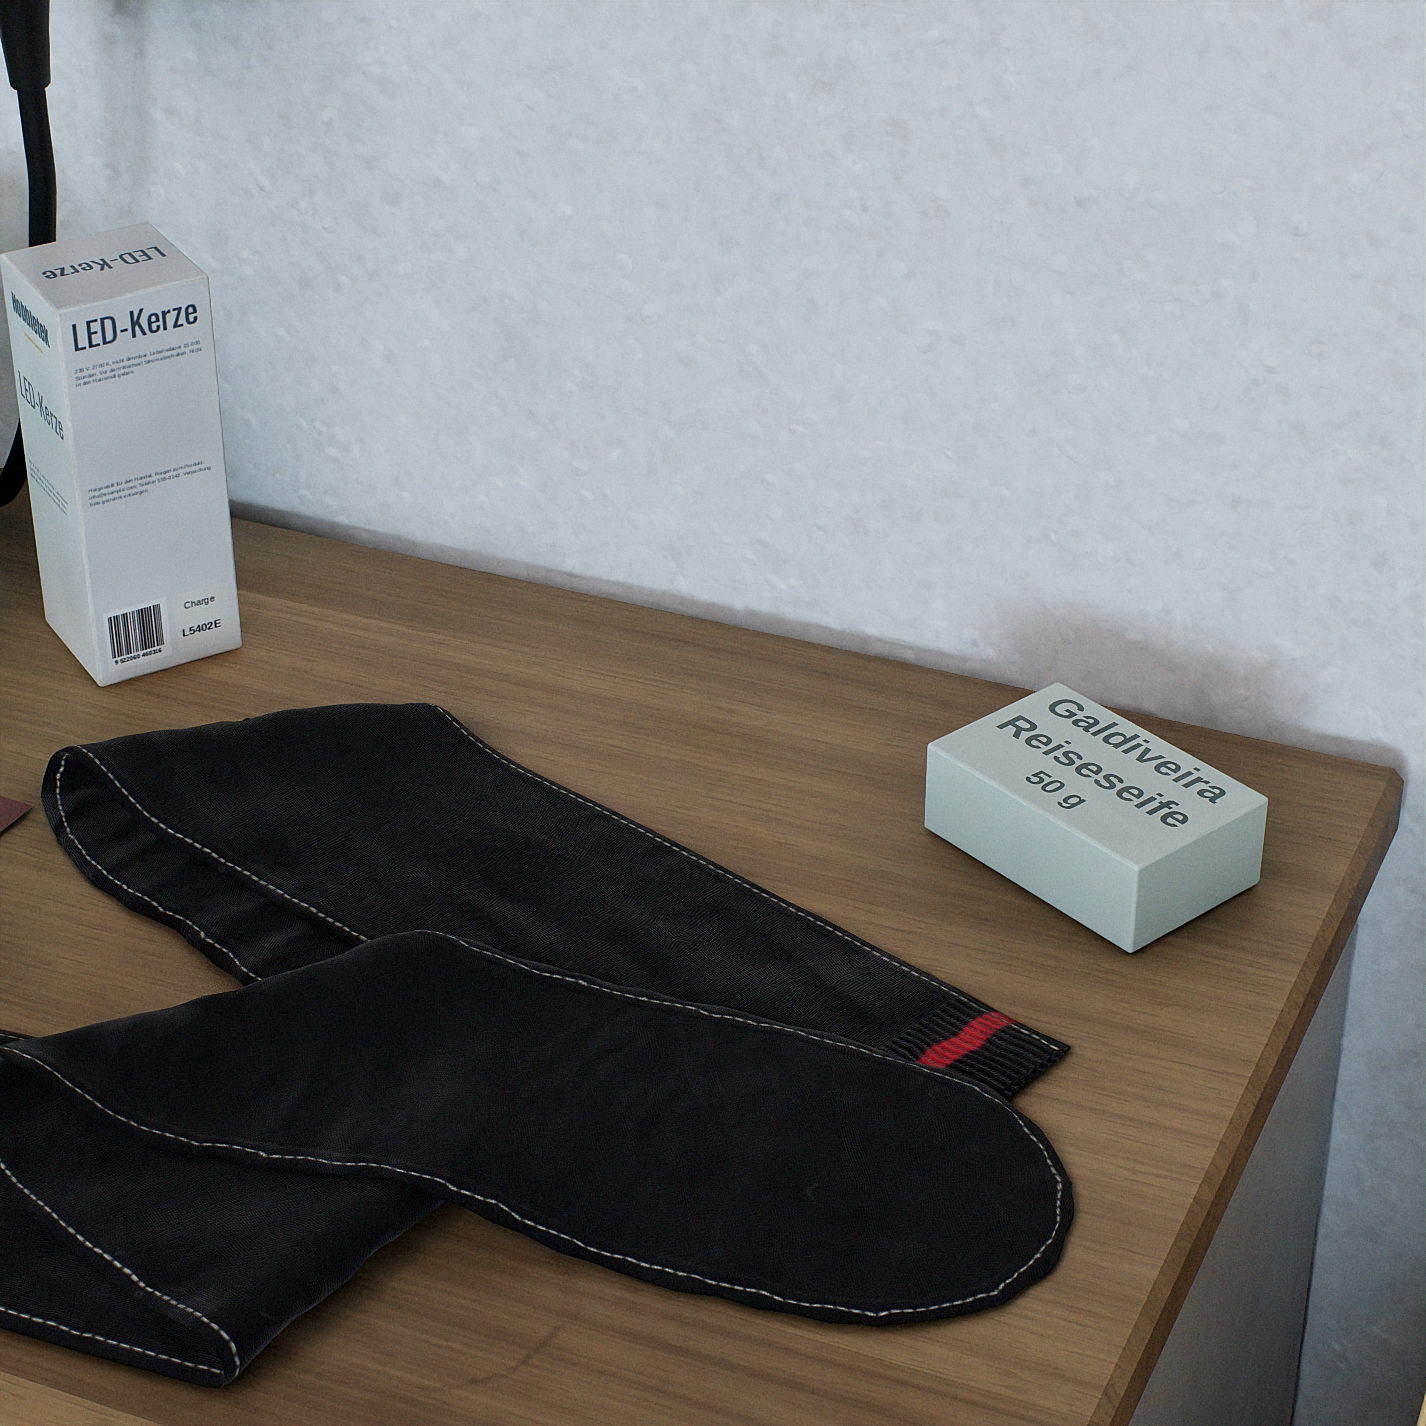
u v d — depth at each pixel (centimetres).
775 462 83.7
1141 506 79.9
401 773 77.9
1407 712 79.7
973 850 75.6
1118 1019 70.6
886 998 70.7
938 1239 64.0
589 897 73.7
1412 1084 85.2
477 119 82.2
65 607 83.1
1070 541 81.2
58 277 78.4
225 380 89.7
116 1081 66.6
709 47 78.4
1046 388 79.3
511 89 81.3
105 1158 65.9
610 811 77.3
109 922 73.8
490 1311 62.7
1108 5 73.8
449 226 84.1
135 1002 71.2
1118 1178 66.0
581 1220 64.2
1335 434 76.8
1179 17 73.2
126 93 86.2
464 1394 60.8
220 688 82.5
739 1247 63.6
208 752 77.8
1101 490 80.1
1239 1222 75.0
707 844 76.4
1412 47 71.3
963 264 78.6
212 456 80.9
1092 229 76.7
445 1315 62.6
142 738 77.8
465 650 84.1
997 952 72.7
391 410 87.9
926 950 72.8
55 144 88.0
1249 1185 75.2
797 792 78.3
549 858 75.1
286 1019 68.8
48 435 80.1
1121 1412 61.4
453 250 84.5
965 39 75.6
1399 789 78.9
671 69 79.2
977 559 82.6
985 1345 61.8
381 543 90.3
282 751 78.1
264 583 87.2
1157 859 71.6
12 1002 71.2
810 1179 65.0
